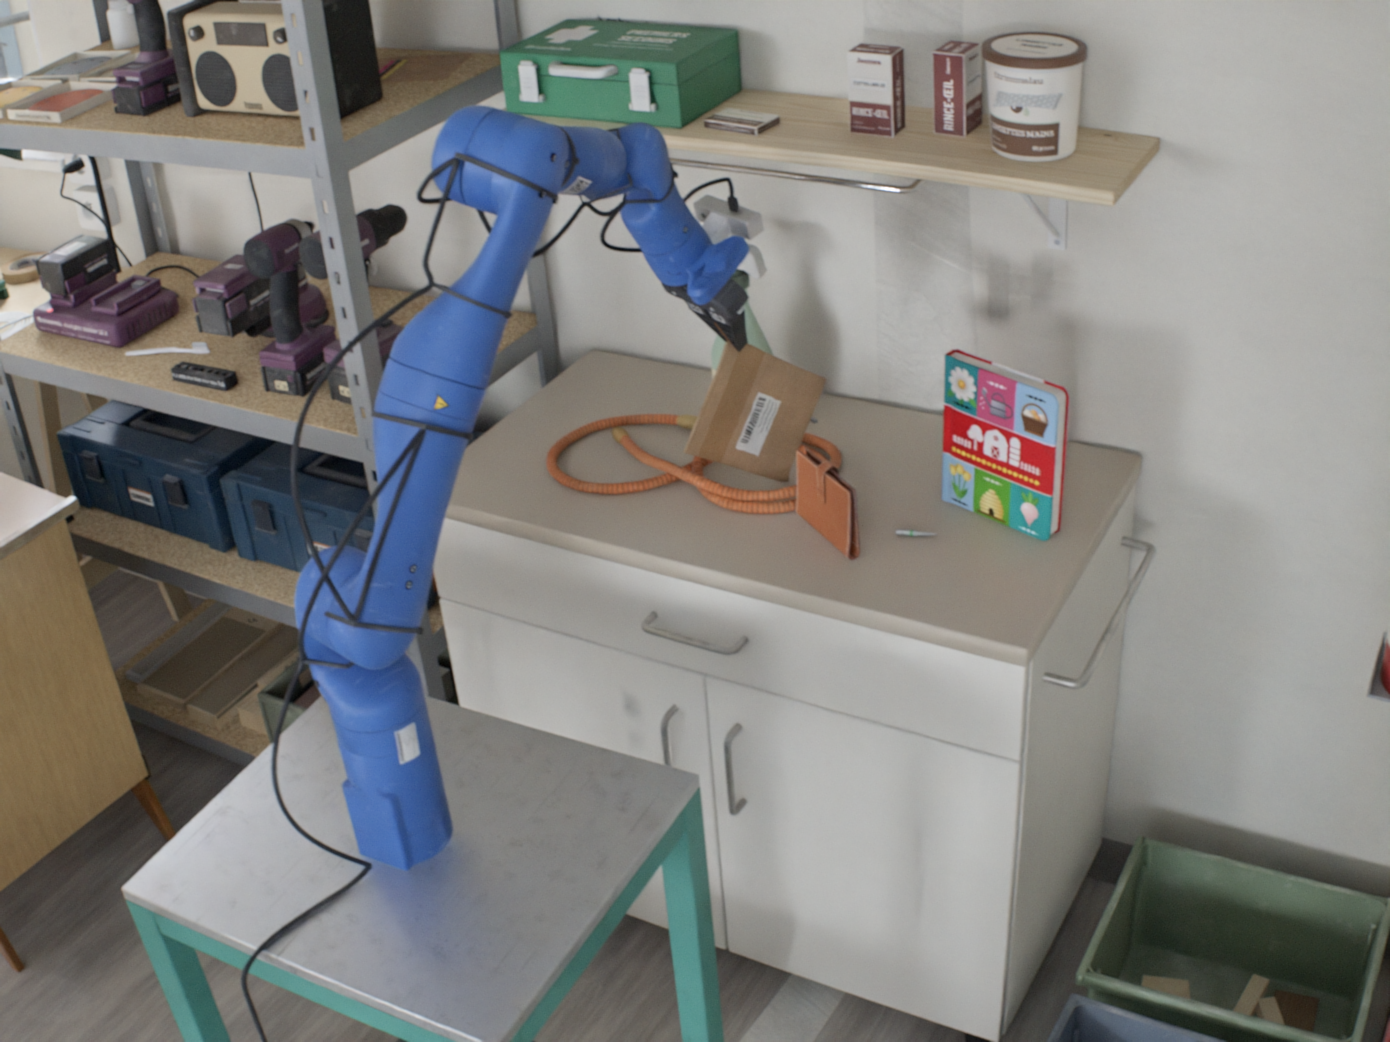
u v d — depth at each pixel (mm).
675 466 2101
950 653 1840
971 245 2093
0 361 2587
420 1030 1408
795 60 2086
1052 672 1909
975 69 1897
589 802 1628
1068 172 1791
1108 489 2033
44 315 2586
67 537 2378
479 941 1470
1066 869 2256
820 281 2241
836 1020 2327
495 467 2198
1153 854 2302
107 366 2477
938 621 1820
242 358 2453
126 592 3474
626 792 1638
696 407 2302
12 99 2370
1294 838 2288
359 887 1541
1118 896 2212
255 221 2761
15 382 3419
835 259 2210
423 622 2362
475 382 1405
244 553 2593
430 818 1553
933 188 2078
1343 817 2224
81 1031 2376
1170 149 1885
